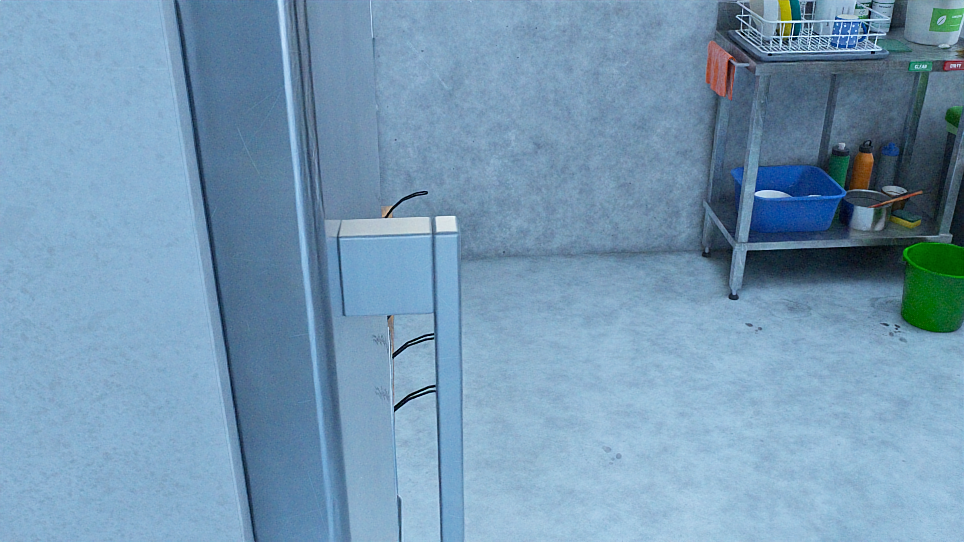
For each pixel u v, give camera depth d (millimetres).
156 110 359
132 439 426
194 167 382
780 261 3819
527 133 3629
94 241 381
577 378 3090
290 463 467
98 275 388
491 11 3408
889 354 3207
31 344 400
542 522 2497
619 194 3775
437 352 495
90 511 443
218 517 450
